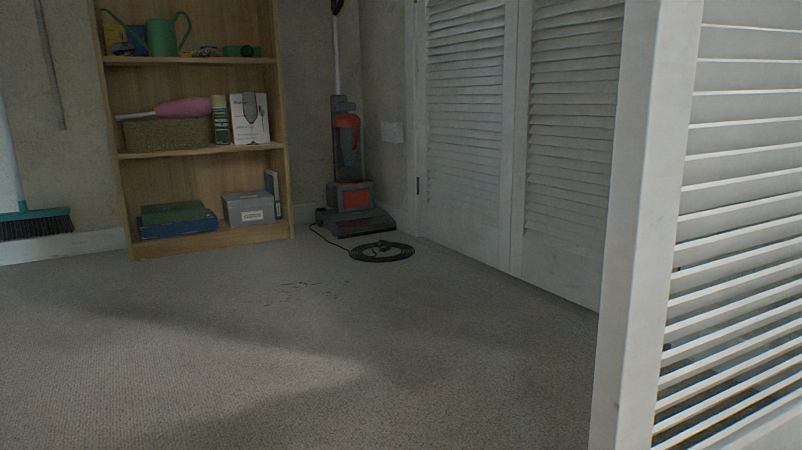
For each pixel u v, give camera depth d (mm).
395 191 2411
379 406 1046
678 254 524
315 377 1159
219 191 2326
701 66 474
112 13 1992
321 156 2552
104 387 1138
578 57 1378
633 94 454
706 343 586
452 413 1018
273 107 2231
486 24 1699
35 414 1045
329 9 2416
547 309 1492
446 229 2069
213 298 1630
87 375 1189
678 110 462
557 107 1485
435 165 2106
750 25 519
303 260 1987
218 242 2164
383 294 1631
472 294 1615
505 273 1795
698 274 548
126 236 1963
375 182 2589
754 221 611
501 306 1520
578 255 1472
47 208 2038
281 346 1307
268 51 2177
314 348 1292
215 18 2168
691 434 607
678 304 537
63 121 1981
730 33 484
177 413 1038
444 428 973
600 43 1310
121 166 2118
